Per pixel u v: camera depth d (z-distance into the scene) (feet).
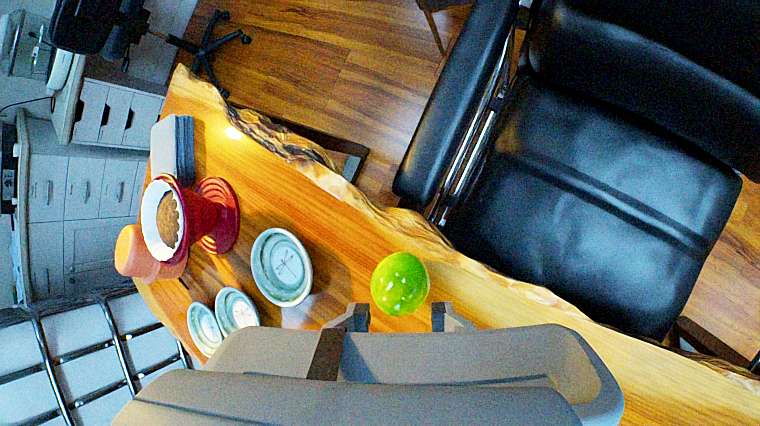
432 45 3.341
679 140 1.187
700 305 2.215
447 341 0.432
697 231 1.141
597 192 1.372
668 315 1.184
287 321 1.092
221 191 1.201
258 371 0.370
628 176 1.277
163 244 1.055
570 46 1.031
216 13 4.504
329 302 1.010
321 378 0.332
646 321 1.226
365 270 0.952
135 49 4.696
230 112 1.222
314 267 1.030
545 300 0.747
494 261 1.560
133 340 2.335
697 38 0.643
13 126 2.964
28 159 2.637
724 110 0.770
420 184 1.136
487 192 1.589
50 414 1.338
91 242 4.025
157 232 1.076
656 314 1.205
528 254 1.487
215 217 1.121
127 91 3.753
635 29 0.815
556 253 1.426
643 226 1.260
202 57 4.395
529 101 1.492
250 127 1.172
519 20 1.280
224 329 1.160
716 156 0.996
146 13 3.031
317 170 1.030
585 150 1.372
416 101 3.438
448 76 1.073
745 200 2.014
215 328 1.246
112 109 3.654
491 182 1.586
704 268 2.214
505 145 1.608
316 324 1.036
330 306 1.009
